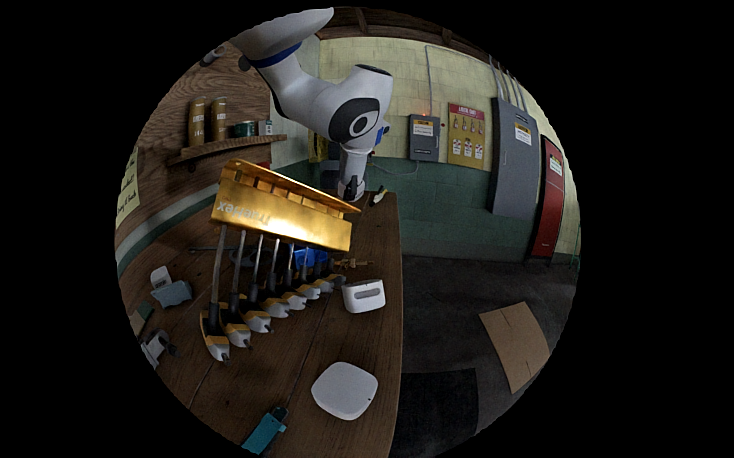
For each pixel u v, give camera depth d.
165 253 0.455
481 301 1.512
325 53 1.401
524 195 1.494
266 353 0.270
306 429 0.163
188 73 0.281
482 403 0.678
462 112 1.448
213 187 0.706
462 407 0.711
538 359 0.724
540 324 1.060
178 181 0.495
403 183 1.917
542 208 1.523
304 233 0.343
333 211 0.430
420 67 1.329
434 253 2.178
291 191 0.353
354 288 0.318
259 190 0.285
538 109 0.968
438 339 1.236
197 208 0.632
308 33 0.106
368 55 1.362
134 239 0.329
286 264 0.492
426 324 1.373
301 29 0.092
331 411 0.172
